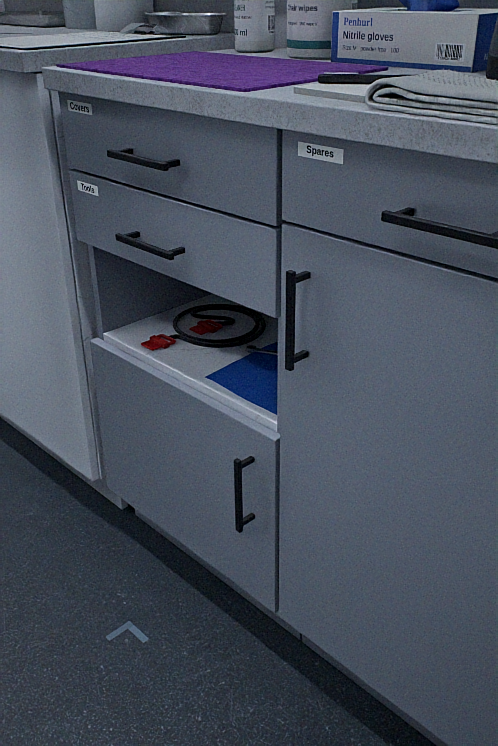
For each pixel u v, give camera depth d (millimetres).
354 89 808
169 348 1272
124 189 1098
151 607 1339
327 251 847
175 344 1285
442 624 914
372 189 774
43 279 1362
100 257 1274
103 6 1465
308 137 813
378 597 985
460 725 951
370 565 975
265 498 1098
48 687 1194
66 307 1333
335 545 1014
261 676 1204
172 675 1209
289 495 1053
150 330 1338
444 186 712
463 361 762
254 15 1242
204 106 887
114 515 1568
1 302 1532
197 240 1013
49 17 1610
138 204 1085
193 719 1138
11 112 1243
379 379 854
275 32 1367
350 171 787
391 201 762
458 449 805
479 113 655
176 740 1108
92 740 1111
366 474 923
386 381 848
